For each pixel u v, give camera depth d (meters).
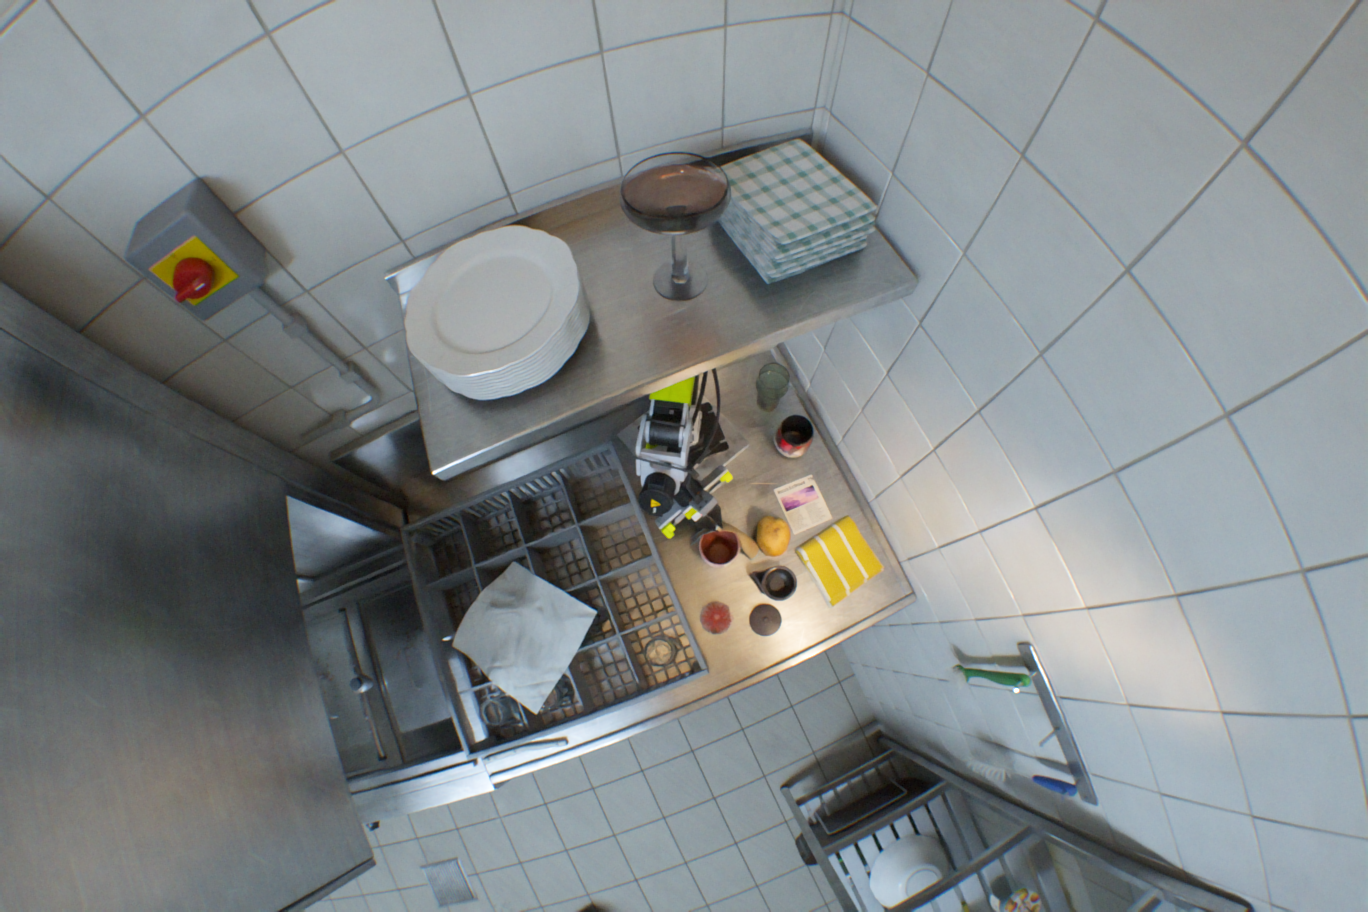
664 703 0.960
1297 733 0.231
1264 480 0.256
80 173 0.249
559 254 0.535
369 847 0.495
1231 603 0.306
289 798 0.421
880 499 1.023
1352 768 0.168
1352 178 0.125
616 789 1.621
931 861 0.938
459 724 0.825
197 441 0.511
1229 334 0.257
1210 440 0.301
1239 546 0.290
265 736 0.438
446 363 0.490
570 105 0.497
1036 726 0.687
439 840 1.535
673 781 1.629
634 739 1.688
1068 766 0.603
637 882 1.487
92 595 0.287
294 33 0.287
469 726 0.965
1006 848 0.700
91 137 0.234
